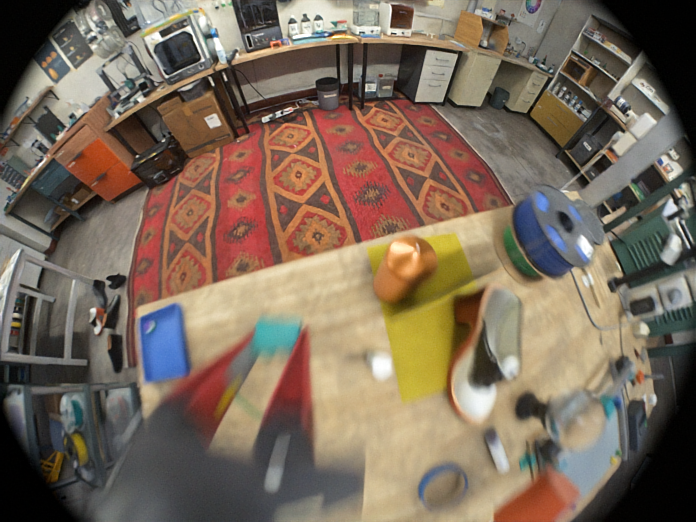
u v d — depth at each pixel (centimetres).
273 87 175.6
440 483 22.5
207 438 5.4
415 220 128.0
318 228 127.3
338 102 180.2
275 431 6.6
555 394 25.9
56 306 108.1
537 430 23.7
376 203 133.4
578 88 117.6
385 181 140.8
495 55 120.0
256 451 5.2
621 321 28.9
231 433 27.0
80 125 71.6
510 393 27.7
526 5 84.9
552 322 31.8
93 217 150.4
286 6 101.5
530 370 28.8
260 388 30.4
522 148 166.1
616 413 18.9
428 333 33.2
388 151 154.0
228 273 117.5
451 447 25.1
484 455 23.6
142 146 148.2
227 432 27.0
